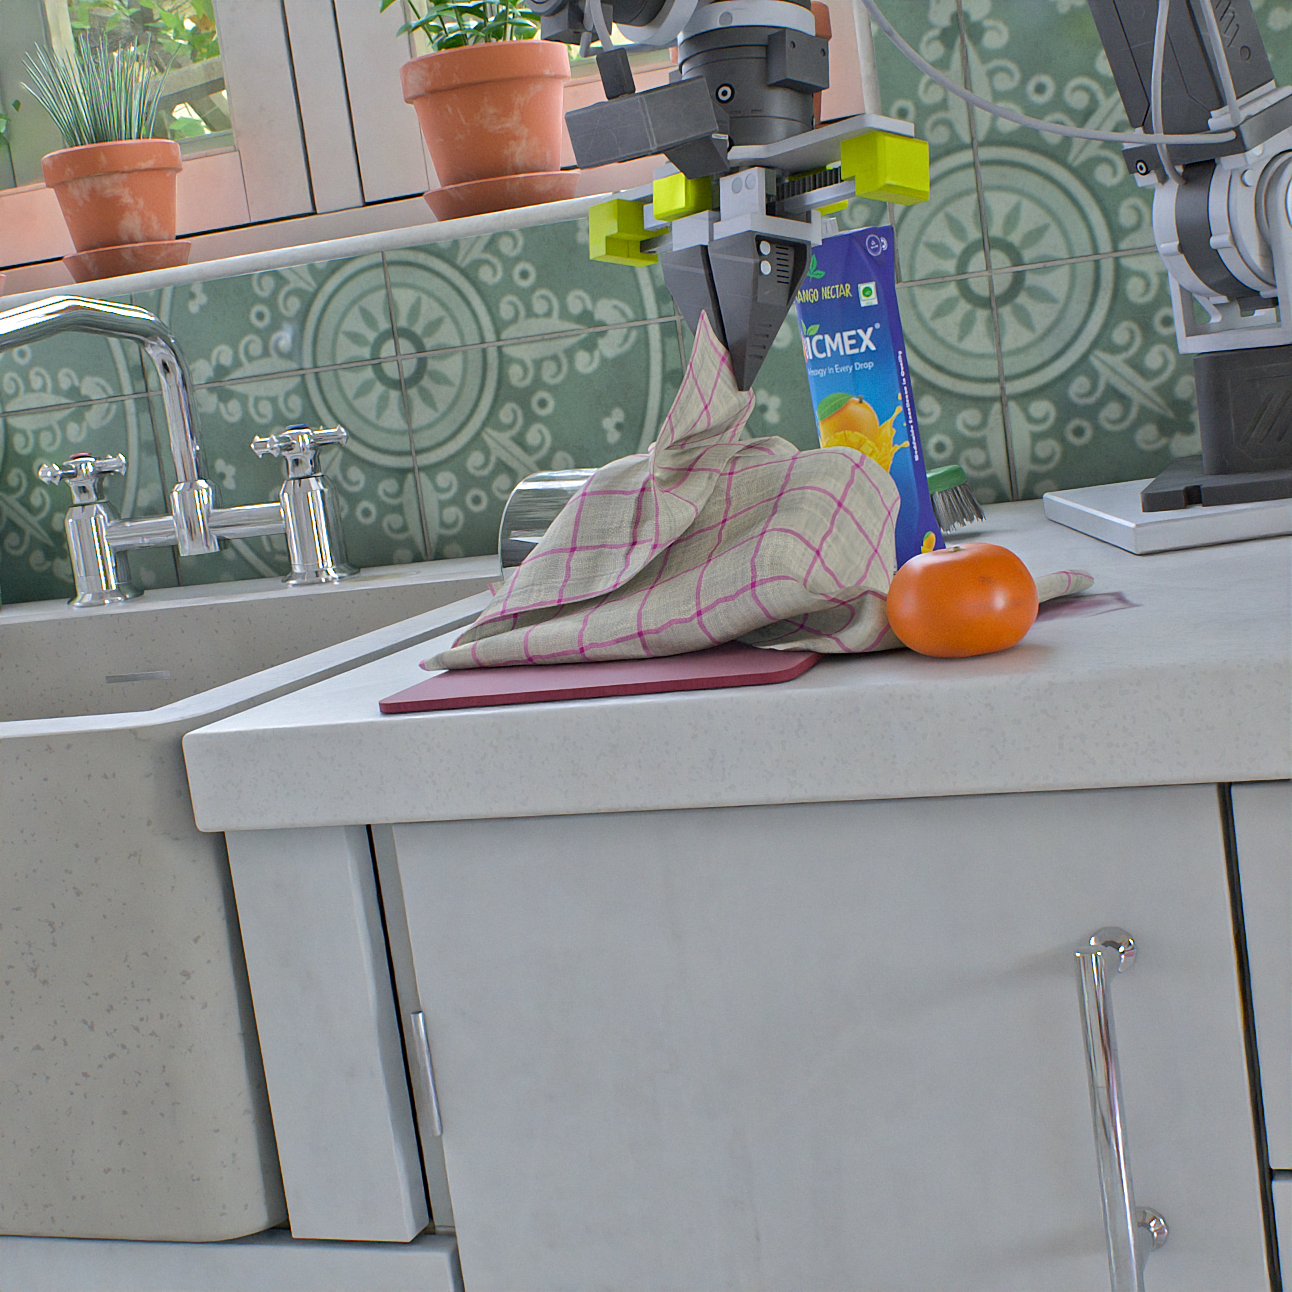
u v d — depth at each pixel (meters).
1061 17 1.248
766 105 0.876
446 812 0.803
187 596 1.448
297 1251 0.889
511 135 1.441
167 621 1.351
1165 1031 0.736
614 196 0.948
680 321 1.367
